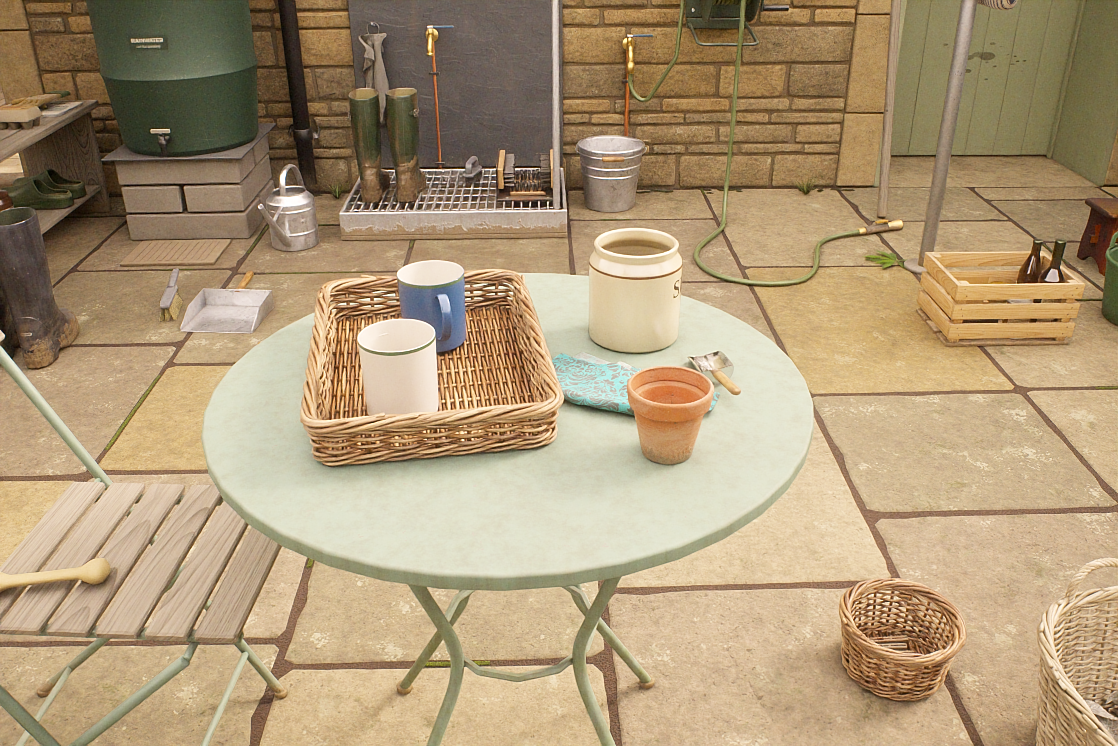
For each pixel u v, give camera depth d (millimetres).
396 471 1014
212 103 3506
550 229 3714
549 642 1806
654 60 4036
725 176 3885
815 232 3788
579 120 4141
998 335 2877
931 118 4662
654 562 900
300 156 4077
